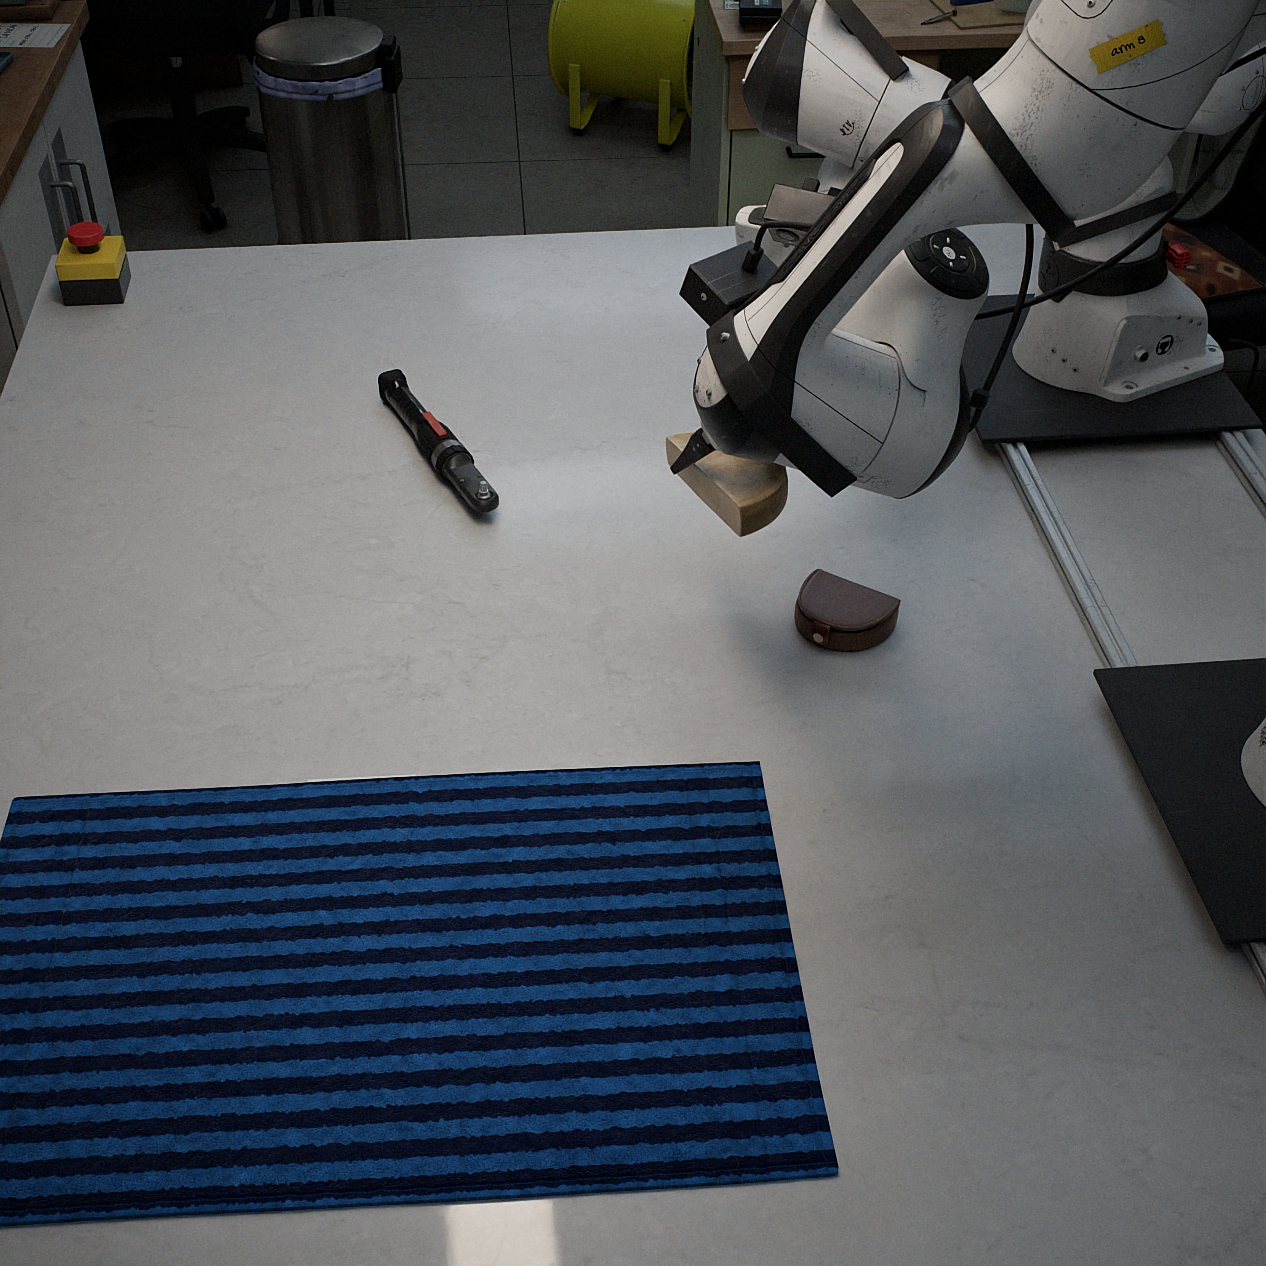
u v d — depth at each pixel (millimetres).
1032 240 1088
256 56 3180
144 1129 1062
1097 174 939
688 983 1154
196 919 1197
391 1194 1027
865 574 1522
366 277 1962
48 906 1205
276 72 3146
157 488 1623
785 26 1329
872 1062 1109
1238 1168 1048
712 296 1220
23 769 1320
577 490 1624
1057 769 1326
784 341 1015
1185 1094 1091
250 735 1352
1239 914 1176
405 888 1220
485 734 1354
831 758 1334
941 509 1602
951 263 1067
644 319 1887
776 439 1043
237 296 1924
